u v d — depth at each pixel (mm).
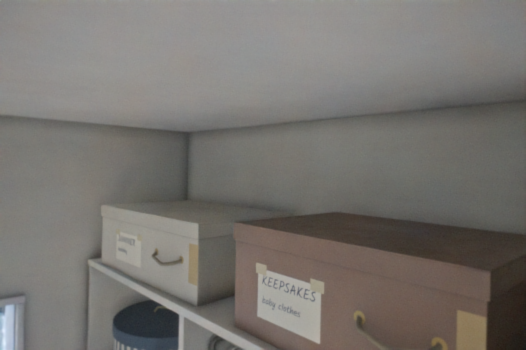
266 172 1268
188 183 1604
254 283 744
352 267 577
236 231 780
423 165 891
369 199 991
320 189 1106
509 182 766
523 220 748
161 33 413
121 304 1387
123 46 461
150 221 1039
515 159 759
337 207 1062
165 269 991
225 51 472
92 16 369
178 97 794
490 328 456
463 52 455
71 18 376
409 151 916
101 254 1366
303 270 653
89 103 899
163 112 1023
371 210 987
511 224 762
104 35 423
